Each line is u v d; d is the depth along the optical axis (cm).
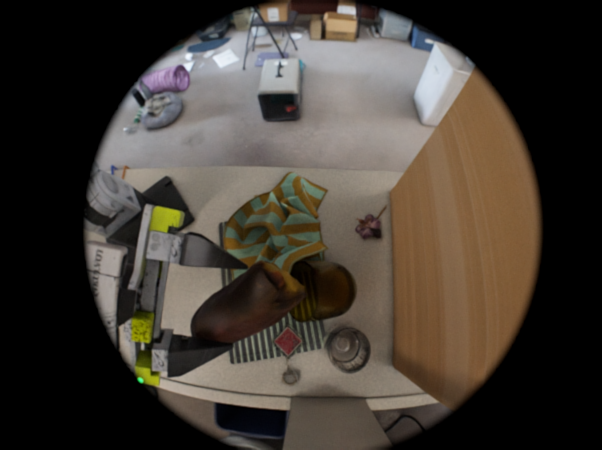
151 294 15.4
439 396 16.6
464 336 15.5
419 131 162.6
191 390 27.3
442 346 18.3
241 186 38.8
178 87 180.3
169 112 154.4
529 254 10.3
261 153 152.5
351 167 149.2
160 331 17.1
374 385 28.2
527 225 10.7
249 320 18.0
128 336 13.4
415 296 25.2
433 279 21.6
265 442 68.5
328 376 28.6
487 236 14.4
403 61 197.4
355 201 38.0
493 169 14.0
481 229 15.2
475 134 16.0
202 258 16.5
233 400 27.2
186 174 39.7
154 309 17.3
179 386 27.4
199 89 178.6
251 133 159.0
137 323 13.8
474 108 15.9
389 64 194.0
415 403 27.1
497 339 11.9
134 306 13.9
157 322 16.5
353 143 156.5
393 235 34.7
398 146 156.5
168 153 153.0
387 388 28.0
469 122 16.8
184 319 30.8
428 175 24.5
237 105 169.9
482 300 14.2
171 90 171.4
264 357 29.0
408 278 27.8
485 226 14.7
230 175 39.6
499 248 13.1
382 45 207.7
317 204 37.6
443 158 21.2
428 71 144.4
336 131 160.3
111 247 9.9
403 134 160.8
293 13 152.5
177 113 161.1
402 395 27.8
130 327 13.5
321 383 28.3
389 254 34.8
